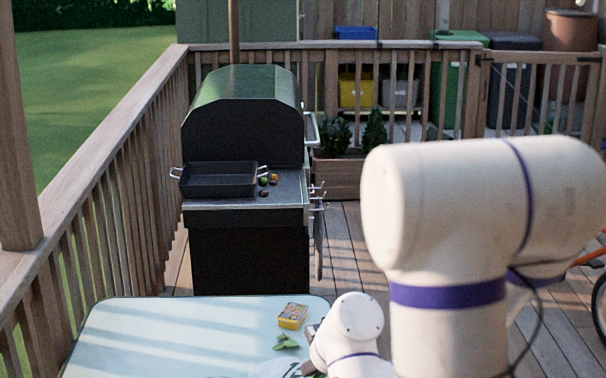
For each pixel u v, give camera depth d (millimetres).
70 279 1870
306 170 2524
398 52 4447
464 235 635
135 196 2744
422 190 627
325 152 4433
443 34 4106
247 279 2693
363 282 3445
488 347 645
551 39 5727
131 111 2756
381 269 3575
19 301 1391
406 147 669
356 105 4550
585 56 4507
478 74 4503
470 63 4471
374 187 684
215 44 4341
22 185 1489
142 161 2923
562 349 2839
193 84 4500
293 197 2255
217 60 4386
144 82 3282
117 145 2350
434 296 643
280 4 4322
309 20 6165
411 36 6265
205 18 4325
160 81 3297
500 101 4617
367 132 4403
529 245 669
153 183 3160
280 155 2496
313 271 3560
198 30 4361
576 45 5620
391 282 694
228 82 2653
